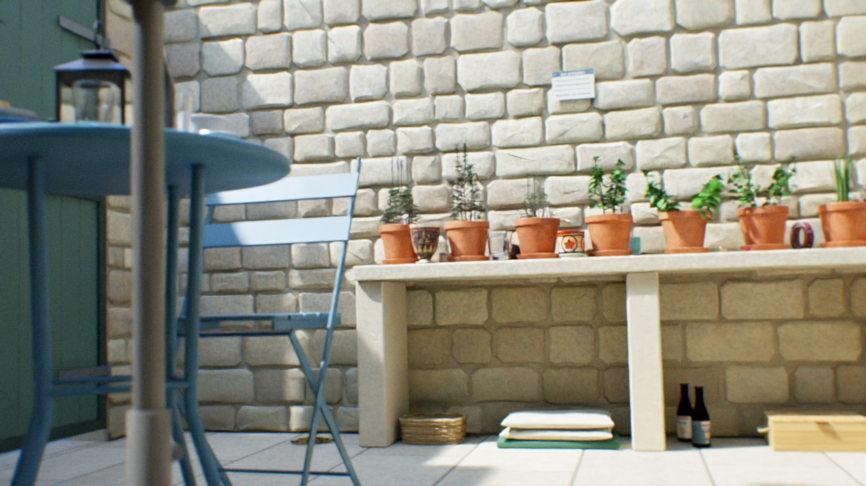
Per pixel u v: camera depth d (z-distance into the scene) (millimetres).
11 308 2732
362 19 3334
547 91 3145
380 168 3265
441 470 2463
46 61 2943
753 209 2701
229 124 3431
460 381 3153
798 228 2811
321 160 3342
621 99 3064
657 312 2696
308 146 3339
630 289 2720
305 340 3310
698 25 3013
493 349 3140
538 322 3106
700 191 2980
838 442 2583
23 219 2801
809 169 2901
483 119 3197
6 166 1349
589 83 3088
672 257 2670
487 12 3216
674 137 3027
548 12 3143
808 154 2906
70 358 3005
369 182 3272
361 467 2539
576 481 2265
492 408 3117
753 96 2971
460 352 3155
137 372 1008
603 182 3068
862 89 2889
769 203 2786
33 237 1268
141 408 1004
